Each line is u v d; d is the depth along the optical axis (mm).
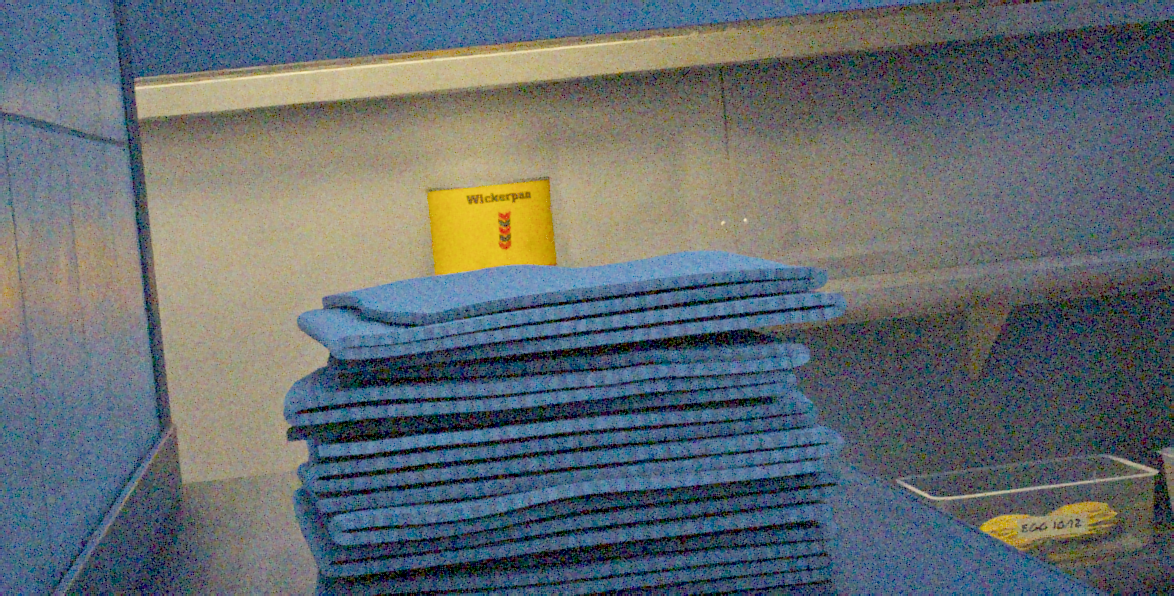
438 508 670
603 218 3024
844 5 2058
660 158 3029
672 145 3030
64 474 721
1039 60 3086
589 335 686
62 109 825
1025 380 3104
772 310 710
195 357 2967
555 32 2028
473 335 678
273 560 841
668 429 691
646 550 690
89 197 887
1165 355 3127
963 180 3081
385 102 2982
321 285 2982
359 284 2988
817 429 694
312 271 2980
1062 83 3091
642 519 685
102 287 900
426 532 668
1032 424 3108
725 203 3043
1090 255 3010
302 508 774
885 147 3066
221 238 2964
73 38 890
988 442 3102
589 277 770
